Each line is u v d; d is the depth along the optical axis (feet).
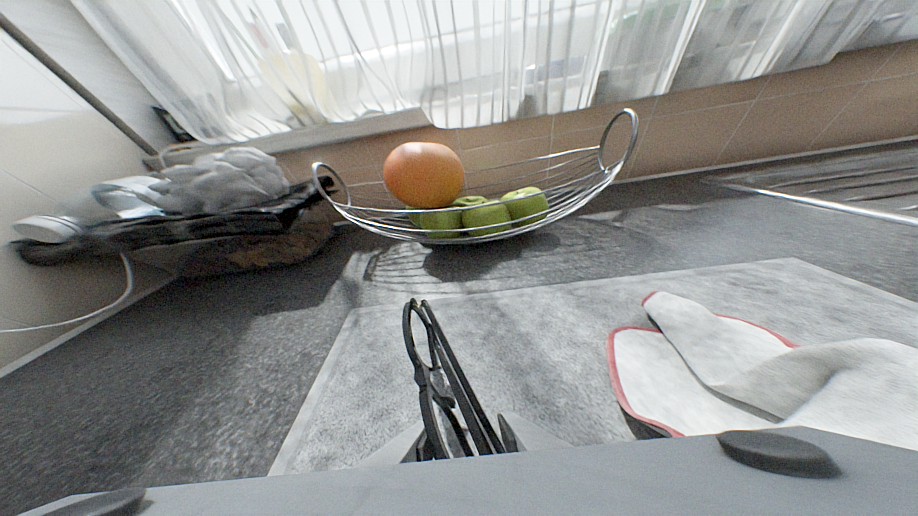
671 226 0.881
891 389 0.243
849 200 0.877
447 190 0.797
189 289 1.065
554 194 1.427
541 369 0.461
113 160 1.082
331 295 0.835
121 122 1.121
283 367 0.583
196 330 0.778
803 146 1.306
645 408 0.360
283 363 0.594
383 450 0.222
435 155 0.727
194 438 0.462
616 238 0.868
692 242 0.771
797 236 0.713
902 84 1.102
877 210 0.735
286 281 0.983
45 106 0.926
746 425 0.333
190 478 0.402
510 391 0.434
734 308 0.513
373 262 1.010
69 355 0.768
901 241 0.626
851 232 0.689
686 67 0.977
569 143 1.248
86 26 1.062
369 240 1.244
